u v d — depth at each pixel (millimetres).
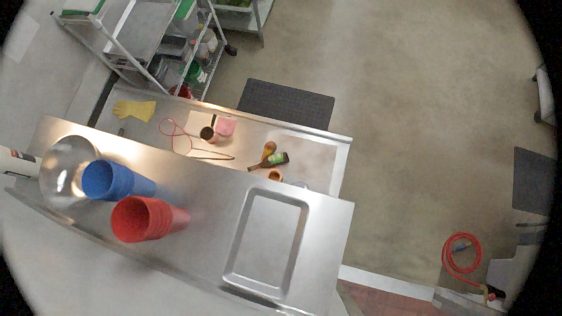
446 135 2156
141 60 1407
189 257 664
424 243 1945
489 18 2437
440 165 2094
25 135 1102
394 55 2414
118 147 773
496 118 2145
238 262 606
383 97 2309
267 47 2577
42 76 1119
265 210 633
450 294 1624
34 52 1037
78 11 1041
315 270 626
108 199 550
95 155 764
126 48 1440
